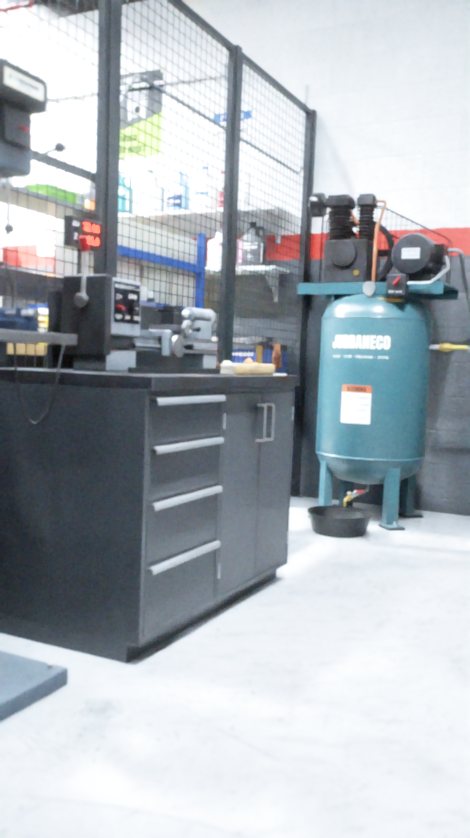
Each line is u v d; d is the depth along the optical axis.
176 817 1.513
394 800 1.602
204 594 2.550
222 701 2.023
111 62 3.051
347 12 4.847
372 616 2.748
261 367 2.834
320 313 5.022
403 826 1.515
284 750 1.784
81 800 1.559
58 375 2.284
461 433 4.668
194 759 1.730
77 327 2.333
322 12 4.918
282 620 2.668
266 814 1.534
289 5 5.011
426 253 4.099
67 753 1.737
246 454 2.762
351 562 3.480
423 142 4.682
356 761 1.749
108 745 1.778
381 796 1.614
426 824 1.525
